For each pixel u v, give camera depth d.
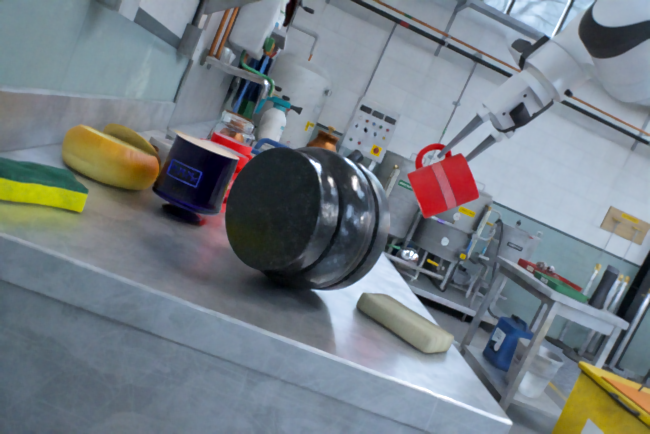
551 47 0.862
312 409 0.518
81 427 0.499
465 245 5.292
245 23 2.223
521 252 5.304
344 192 0.580
